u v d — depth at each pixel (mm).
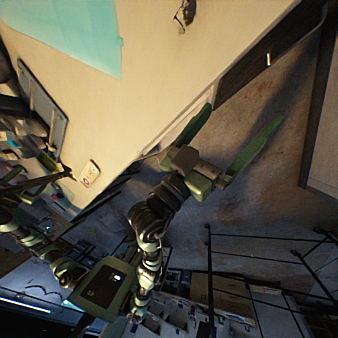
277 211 1116
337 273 1395
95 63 240
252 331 1902
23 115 359
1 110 315
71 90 295
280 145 790
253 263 1834
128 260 825
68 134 393
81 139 389
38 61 276
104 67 241
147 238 176
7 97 324
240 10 156
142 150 345
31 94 320
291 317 1798
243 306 1781
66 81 285
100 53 226
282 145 786
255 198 1101
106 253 4901
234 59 185
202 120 186
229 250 1811
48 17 217
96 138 367
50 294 5327
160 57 208
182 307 2568
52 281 5479
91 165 453
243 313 1719
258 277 2075
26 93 331
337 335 1886
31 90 312
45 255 575
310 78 583
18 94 353
